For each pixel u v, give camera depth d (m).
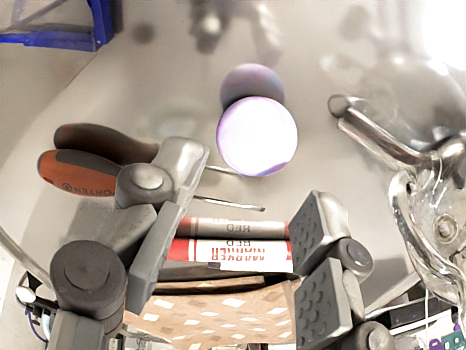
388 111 0.129
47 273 0.332
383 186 0.175
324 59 0.110
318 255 0.069
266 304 0.293
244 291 0.292
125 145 0.148
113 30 0.098
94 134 0.141
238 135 0.106
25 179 0.169
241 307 0.300
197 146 0.075
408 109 0.126
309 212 0.079
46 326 0.553
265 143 0.104
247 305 0.294
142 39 0.103
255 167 0.111
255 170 0.112
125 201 0.053
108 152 0.152
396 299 1.442
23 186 0.175
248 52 0.109
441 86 0.111
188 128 0.140
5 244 0.254
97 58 0.107
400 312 0.930
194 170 0.068
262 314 0.322
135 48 0.106
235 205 0.166
